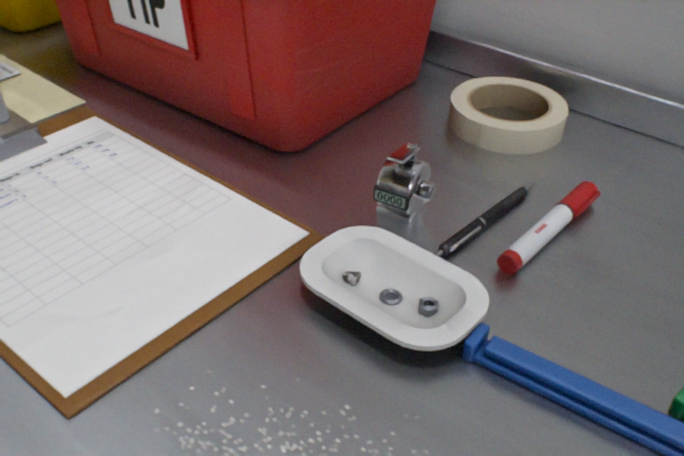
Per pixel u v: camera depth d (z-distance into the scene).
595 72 0.735
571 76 0.736
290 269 0.540
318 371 0.461
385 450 0.415
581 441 0.423
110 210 0.585
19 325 0.480
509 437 0.424
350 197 0.617
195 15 0.635
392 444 0.418
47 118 0.714
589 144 0.699
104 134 0.682
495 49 0.778
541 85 0.742
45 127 0.692
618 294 0.526
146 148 0.663
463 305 0.486
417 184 0.572
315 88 0.640
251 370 0.461
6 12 0.861
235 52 0.625
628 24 0.704
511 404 0.444
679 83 0.698
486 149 0.685
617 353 0.480
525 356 0.456
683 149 0.695
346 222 0.589
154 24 0.675
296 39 0.589
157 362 0.464
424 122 0.726
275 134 0.657
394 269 0.528
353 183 0.635
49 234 0.558
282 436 0.421
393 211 0.592
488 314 0.507
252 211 0.589
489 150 0.685
